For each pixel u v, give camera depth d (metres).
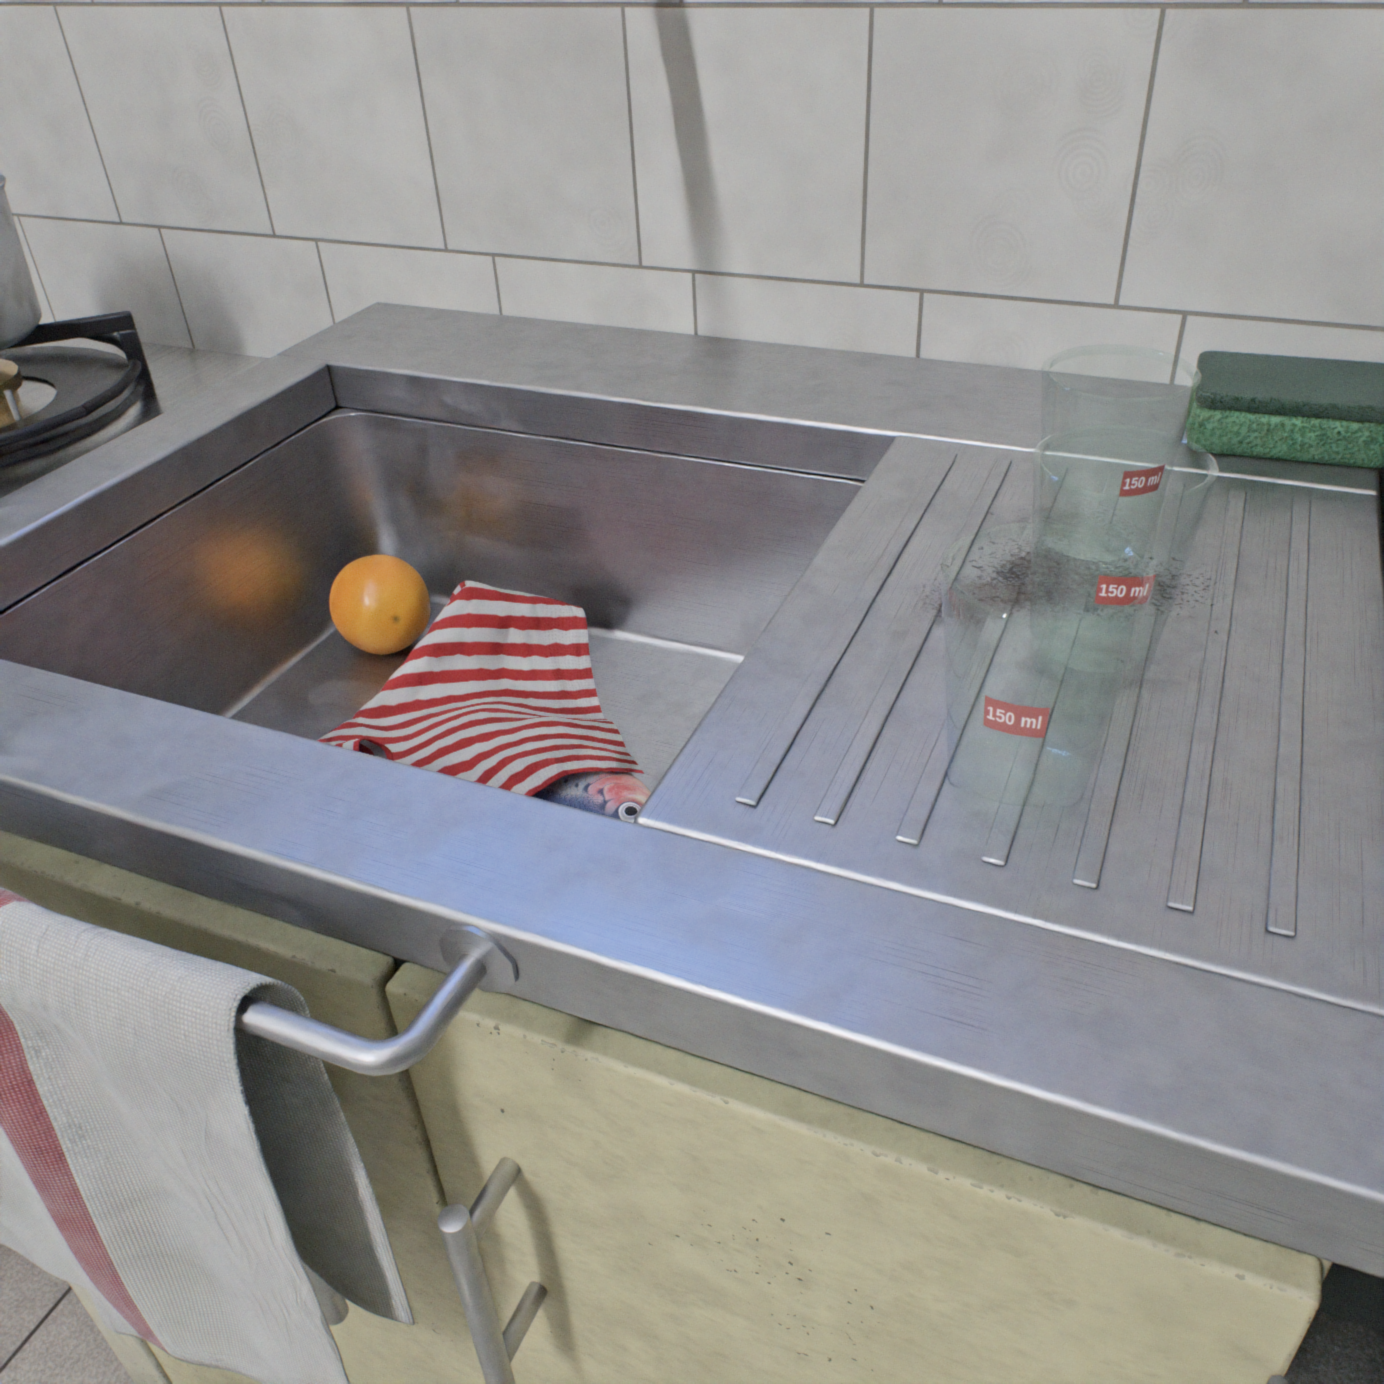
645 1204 0.466
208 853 0.409
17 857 0.522
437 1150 0.511
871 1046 0.327
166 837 0.415
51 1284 1.176
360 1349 0.692
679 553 0.756
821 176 0.708
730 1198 0.438
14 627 0.606
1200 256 0.653
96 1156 0.452
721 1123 0.413
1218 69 0.603
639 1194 0.463
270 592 0.775
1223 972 0.342
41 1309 1.156
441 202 0.818
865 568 0.535
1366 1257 0.297
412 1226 0.566
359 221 0.852
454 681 0.745
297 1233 0.483
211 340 0.970
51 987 0.382
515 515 0.792
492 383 0.741
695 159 0.732
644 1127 0.435
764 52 0.683
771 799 0.410
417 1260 0.586
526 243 0.810
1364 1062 0.315
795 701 0.452
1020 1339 0.414
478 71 0.756
